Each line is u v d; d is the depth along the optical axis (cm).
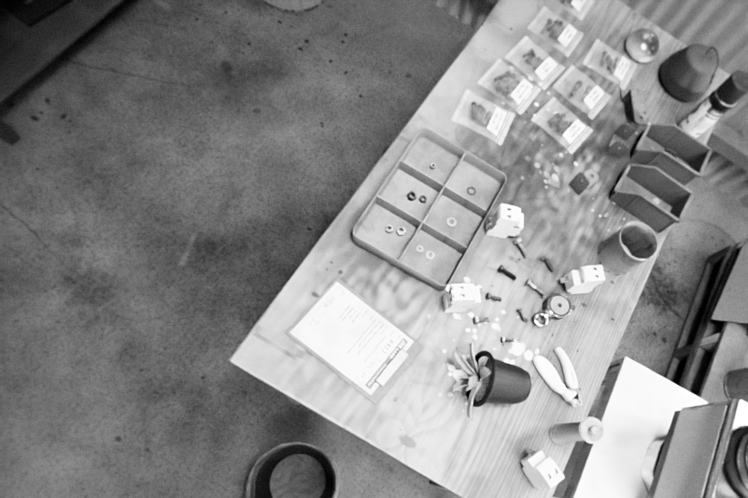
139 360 166.6
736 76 115.5
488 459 98.8
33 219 170.6
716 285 212.9
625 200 120.2
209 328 174.5
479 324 106.0
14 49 169.3
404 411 97.5
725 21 183.7
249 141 196.6
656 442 109.9
